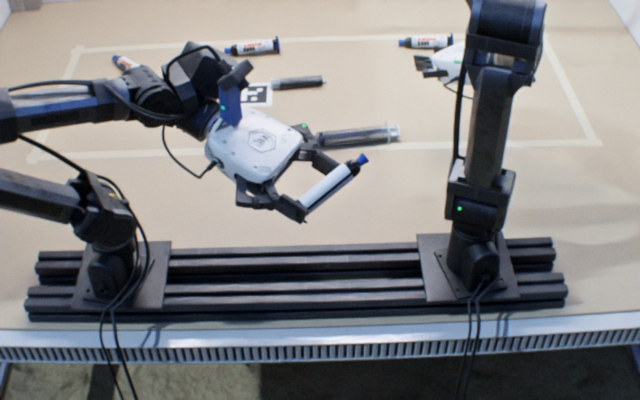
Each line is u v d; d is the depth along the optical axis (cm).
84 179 107.0
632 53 167.1
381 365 192.8
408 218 129.1
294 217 99.1
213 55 94.1
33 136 148.3
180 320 113.4
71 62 168.0
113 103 93.8
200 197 134.0
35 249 125.3
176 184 136.7
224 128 101.3
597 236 124.8
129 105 93.5
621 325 111.2
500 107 90.3
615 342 113.3
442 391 186.6
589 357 191.8
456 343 112.2
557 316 113.1
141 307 110.0
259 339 111.6
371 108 152.2
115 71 164.6
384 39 171.5
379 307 113.1
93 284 108.9
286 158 101.0
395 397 185.8
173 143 145.4
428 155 141.2
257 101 154.7
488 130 93.5
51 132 149.1
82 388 188.4
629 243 123.4
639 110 150.8
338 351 112.4
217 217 130.3
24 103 88.3
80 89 93.7
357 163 102.5
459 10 181.2
